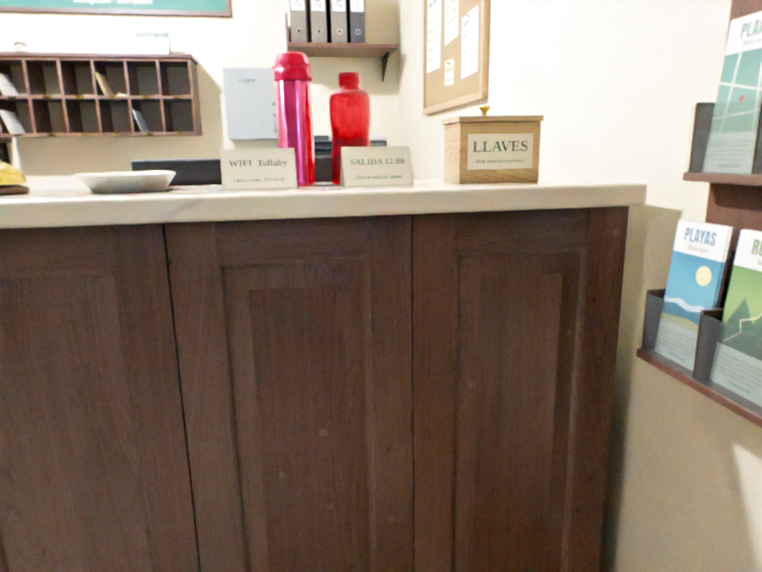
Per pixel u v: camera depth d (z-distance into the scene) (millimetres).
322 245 926
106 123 2844
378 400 1007
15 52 2622
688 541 975
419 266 962
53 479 941
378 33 3078
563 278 1016
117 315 904
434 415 1032
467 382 1034
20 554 964
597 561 1173
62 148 2946
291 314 945
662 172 987
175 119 2997
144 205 819
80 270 872
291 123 977
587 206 938
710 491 915
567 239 997
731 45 792
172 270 895
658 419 1037
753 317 714
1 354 882
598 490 1133
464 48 1954
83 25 2836
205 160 1100
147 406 938
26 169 2940
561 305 1027
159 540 997
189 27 2917
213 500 997
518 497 1106
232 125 2977
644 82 1023
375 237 938
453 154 1010
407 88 2932
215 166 1106
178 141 3033
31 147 2921
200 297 912
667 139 970
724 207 834
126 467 962
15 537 956
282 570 1054
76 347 898
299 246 920
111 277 890
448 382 1022
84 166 2983
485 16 1736
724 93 801
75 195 868
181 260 894
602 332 1052
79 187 3002
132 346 912
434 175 2497
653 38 992
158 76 2755
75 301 882
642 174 1043
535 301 1016
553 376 1057
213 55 2966
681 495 986
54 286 877
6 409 902
